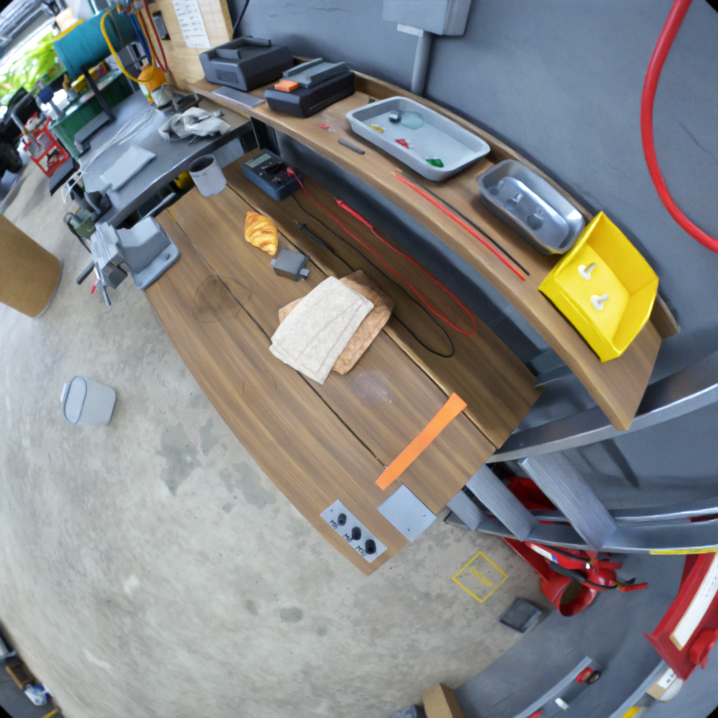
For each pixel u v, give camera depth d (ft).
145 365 4.274
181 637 3.002
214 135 1.999
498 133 0.914
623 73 0.328
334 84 0.937
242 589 3.400
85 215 3.855
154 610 3.115
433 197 0.873
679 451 0.994
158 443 3.950
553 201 0.826
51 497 3.479
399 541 1.389
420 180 0.894
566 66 0.465
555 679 1.793
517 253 0.824
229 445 3.992
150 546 3.478
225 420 1.541
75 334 4.410
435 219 0.847
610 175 0.663
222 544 3.590
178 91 2.418
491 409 1.578
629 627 1.640
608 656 1.495
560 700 1.239
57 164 5.738
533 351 1.792
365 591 3.462
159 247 1.728
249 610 3.299
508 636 3.130
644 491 1.440
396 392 1.600
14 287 3.393
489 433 1.542
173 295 1.740
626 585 1.725
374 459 1.505
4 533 2.896
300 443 1.520
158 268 1.746
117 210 1.786
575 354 0.741
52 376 4.158
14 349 4.292
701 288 0.566
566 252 0.799
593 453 1.840
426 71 0.872
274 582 3.464
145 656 2.709
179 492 3.768
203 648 2.979
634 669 0.956
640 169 0.542
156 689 2.400
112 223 1.806
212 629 3.130
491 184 0.857
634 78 0.311
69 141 2.553
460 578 3.503
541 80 0.581
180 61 1.801
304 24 0.930
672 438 1.022
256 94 1.093
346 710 2.682
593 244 0.818
